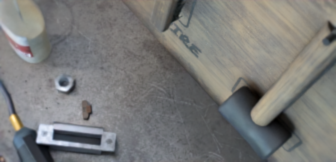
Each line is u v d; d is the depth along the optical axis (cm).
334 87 51.2
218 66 71.5
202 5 63.9
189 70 81.6
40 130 71.8
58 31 83.5
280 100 53.9
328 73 50.6
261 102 58.3
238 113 63.3
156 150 76.8
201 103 81.0
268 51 57.6
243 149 78.5
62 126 72.9
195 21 68.5
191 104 80.8
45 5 85.4
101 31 84.5
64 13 85.1
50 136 71.7
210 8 62.6
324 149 61.0
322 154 62.2
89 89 79.8
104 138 73.6
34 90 78.6
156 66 82.9
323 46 42.0
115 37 84.3
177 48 79.9
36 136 72.2
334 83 50.8
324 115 56.2
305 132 62.4
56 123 73.0
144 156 76.2
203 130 79.1
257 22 55.7
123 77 81.4
